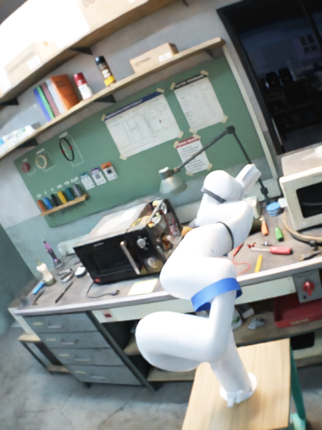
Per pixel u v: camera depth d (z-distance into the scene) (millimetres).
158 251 1581
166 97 1759
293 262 1246
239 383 853
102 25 1393
